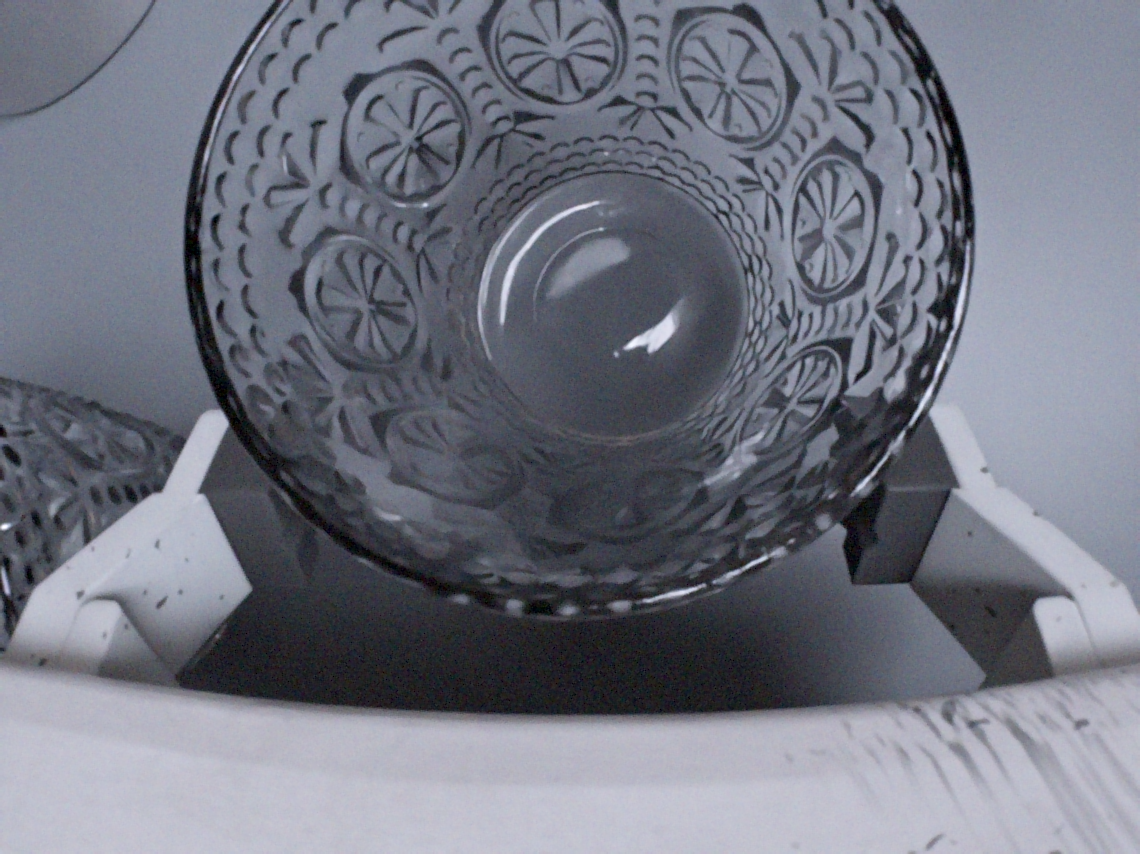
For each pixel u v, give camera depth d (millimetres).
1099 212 150
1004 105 153
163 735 54
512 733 55
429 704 175
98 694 57
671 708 167
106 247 184
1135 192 148
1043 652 64
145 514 83
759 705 165
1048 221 152
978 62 153
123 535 80
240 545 92
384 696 176
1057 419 154
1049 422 154
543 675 171
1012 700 53
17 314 189
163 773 51
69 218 186
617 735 55
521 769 52
